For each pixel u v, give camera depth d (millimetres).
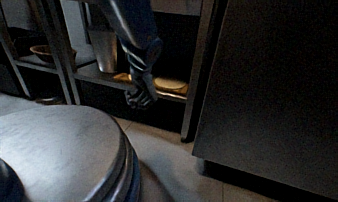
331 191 576
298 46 401
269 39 410
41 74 1259
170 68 1151
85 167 425
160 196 648
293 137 519
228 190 698
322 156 522
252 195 690
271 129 527
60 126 551
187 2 577
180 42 1340
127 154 554
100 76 907
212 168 788
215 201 652
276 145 550
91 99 1237
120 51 927
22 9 1478
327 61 399
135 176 574
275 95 472
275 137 537
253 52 434
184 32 1293
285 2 369
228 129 575
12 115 579
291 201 687
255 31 410
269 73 448
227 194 682
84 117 605
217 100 533
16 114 586
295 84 443
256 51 431
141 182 691
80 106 665
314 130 489
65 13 1523
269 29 400
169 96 795
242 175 771
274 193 709
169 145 894
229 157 637
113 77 913
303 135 506
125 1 228
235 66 464
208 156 668
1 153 442
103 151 475
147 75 460
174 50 1387
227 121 560
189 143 922
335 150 501
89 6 1421
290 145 535
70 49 861
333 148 500
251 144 578
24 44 1111
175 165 782
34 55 1105
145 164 771
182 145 903
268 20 392
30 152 451
